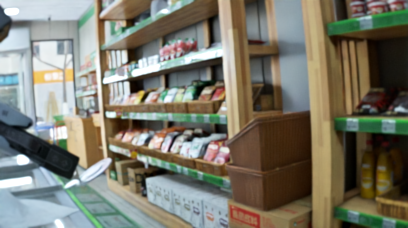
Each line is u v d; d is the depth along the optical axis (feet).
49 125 21.392
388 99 4.465
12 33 19.012
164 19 8.877
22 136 1.088
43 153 1.204
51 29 21.331
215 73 9.363
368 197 4.676
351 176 5.568
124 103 11.838
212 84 8.417
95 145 16.289
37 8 18.119
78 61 22.500
